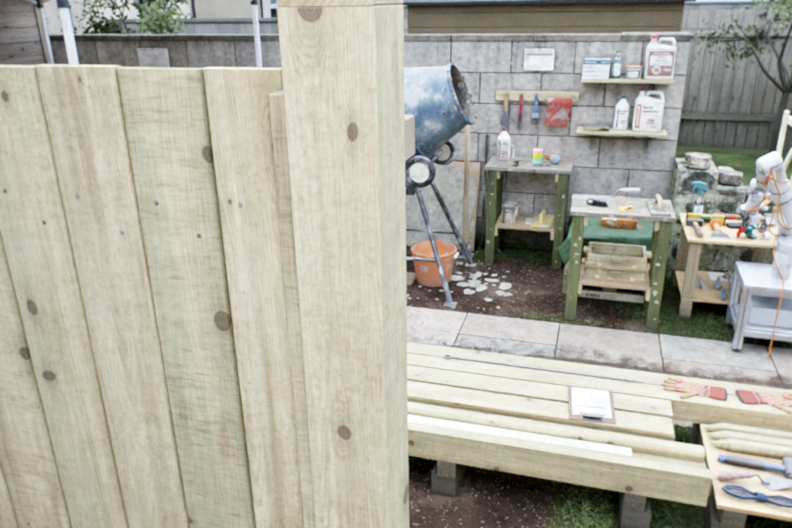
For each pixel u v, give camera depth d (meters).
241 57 5.490
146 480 1.026
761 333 3.669
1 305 0.981
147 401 0.966
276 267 0.823
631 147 4.883
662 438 2.592
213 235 0.833
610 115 4.846
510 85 4.969
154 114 0.796
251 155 0.779
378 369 0.765
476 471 2.832
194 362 0.915
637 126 4.671
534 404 2.785
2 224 0.925
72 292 0.933
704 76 8.388
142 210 0.850
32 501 1.123
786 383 3.442
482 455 2.558
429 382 2.961
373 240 0.709
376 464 0.814
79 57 5.919
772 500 2.330
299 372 0.813
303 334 0.777
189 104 0.778
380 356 0.758
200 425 0.953
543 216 5.068
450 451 2.594
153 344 0.924
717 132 8.571
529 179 5.175
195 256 0.852
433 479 2.680
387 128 0.696
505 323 4.123
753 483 2.450
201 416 0.947
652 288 3.940
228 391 0.916
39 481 1.100
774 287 3.564
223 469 0.971
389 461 0.824
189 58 5.625
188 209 0.830
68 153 0.851
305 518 0.896
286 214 0.741
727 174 4.448
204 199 0.818
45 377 1.009
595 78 4.648
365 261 0.720
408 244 5.424
